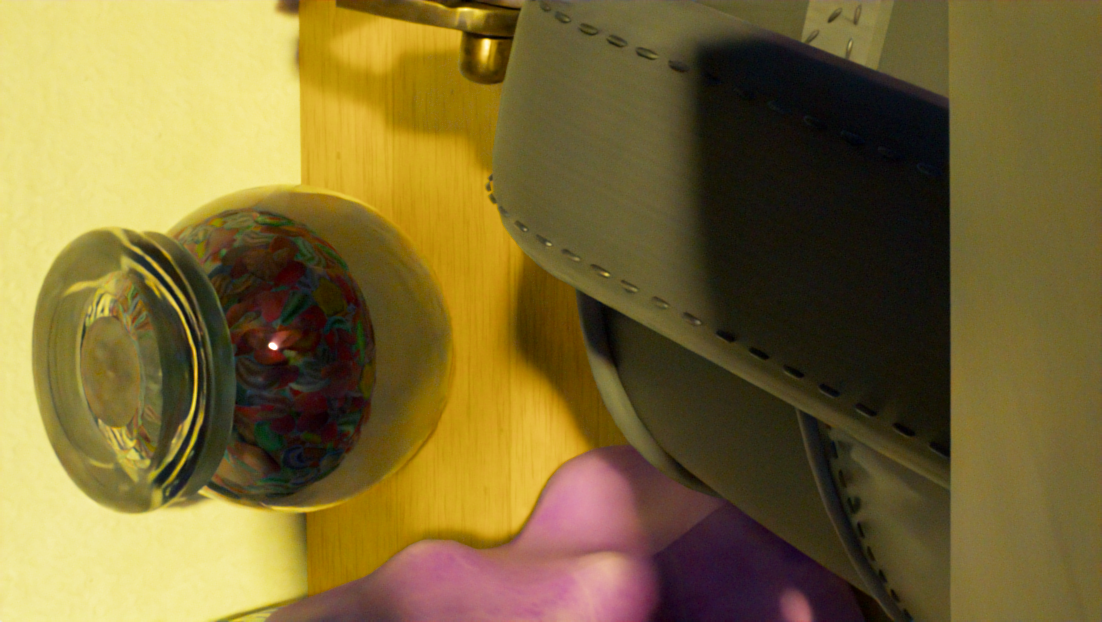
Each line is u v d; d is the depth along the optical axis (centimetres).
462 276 47.1
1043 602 6.4
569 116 15.3
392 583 35.7
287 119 51.5
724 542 38.0
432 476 48.6
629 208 14.9
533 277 45.3
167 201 49.2
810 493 20.7
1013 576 7.0
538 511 40.5
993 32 5.9
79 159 47.4
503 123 16.2
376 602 35.2
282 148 51.5
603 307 22.3
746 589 37.7
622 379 23.0
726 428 21.4
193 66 49.4
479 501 47.4
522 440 46.1
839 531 20.3
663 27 14.7
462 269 47.1
